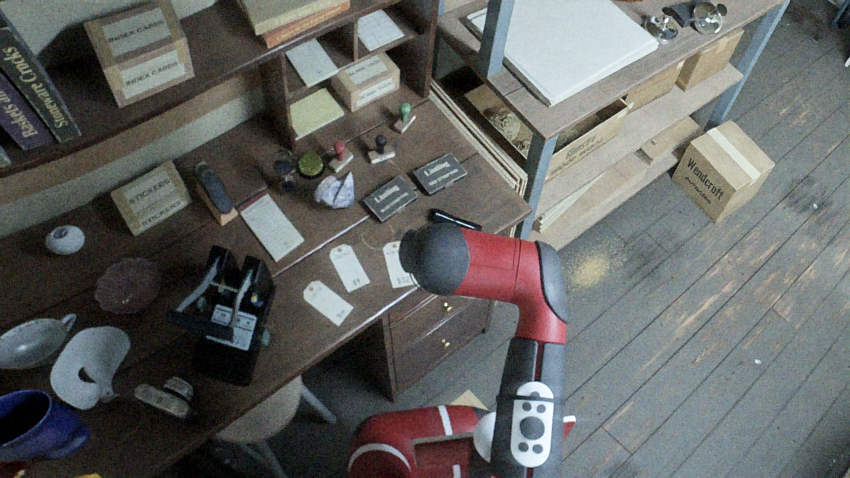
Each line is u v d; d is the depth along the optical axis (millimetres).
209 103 1268
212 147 1333
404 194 1486
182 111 1204
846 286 2830
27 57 729
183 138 1261
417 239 812
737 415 2269
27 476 830
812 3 4136
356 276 1324
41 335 922
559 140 2113
